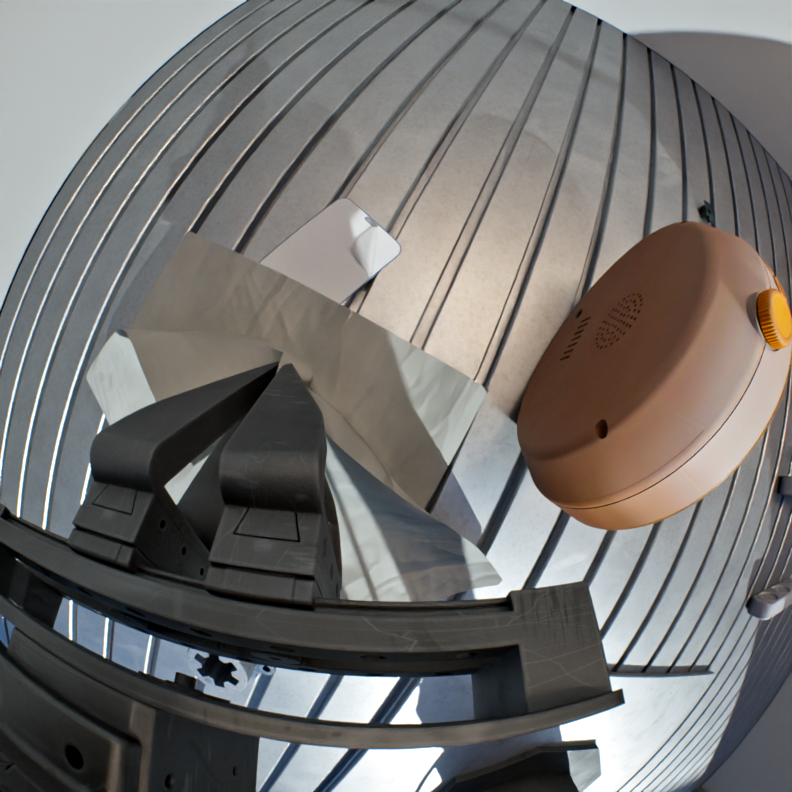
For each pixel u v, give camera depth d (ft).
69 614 0.662
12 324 0.717
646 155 0.873
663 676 0.719
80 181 0.762
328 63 0.837
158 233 0.764
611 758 0.681
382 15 0.870
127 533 0.173
